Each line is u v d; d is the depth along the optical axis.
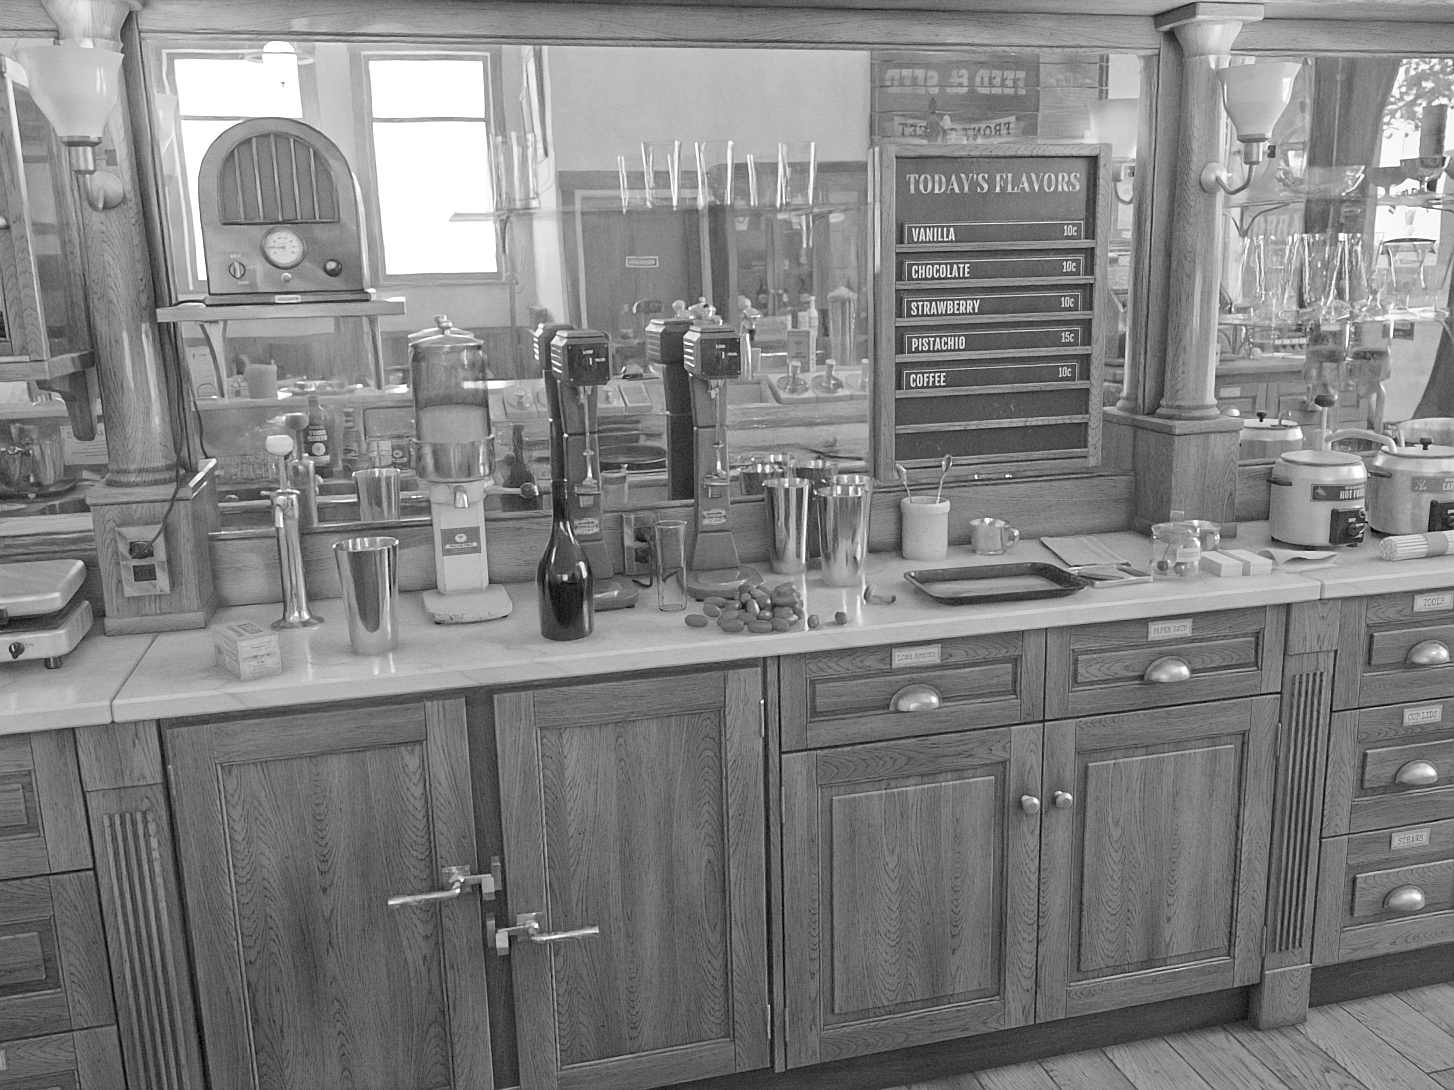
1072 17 2.494
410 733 1.952
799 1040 2.243
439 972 2.052
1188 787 2.342
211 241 2.040
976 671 2.183
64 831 1.860
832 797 2.170
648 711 2.041
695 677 2.049
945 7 2.399
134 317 2.089
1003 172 2.518
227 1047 1.981
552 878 2.067
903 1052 2.343
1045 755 2.249
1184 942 2.413
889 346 2.512
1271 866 2.424
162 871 1.906
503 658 1.973
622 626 2.131
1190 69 2.495
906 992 2.281
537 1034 2.108
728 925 2.157
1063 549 2.572
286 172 2.049
